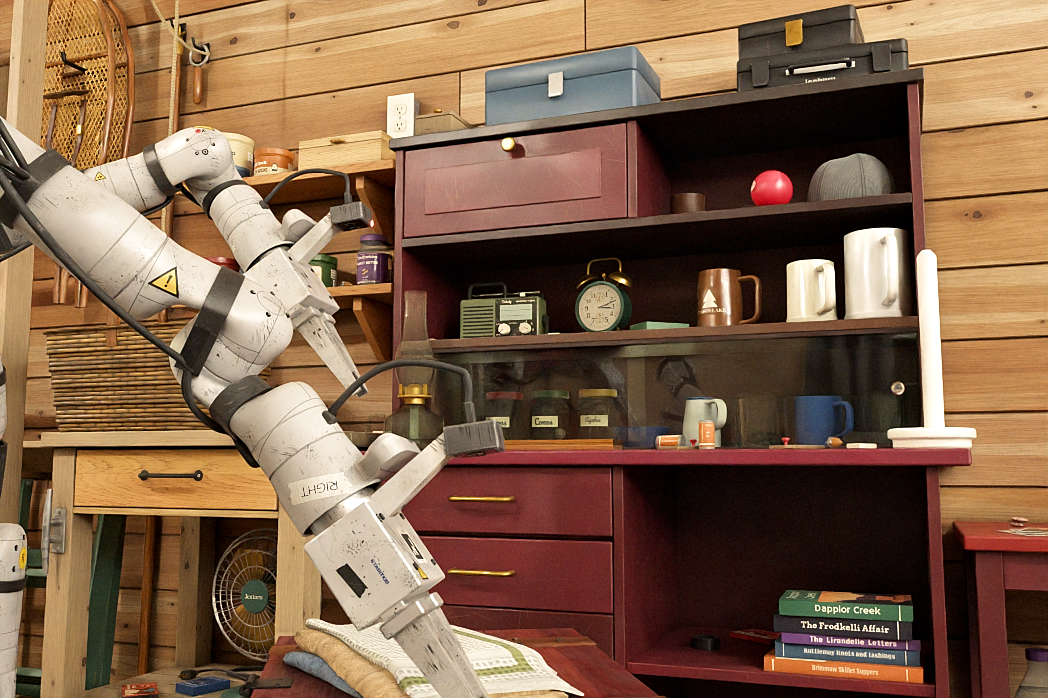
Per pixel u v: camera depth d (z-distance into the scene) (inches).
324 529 29.87
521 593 66.64
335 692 36.97
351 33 96.62
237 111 100.71
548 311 85.41
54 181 29.00
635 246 77.88
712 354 79.79
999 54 74.87
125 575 99.62
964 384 73.11
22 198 28.48
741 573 77.12
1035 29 73.93
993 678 57.00
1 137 27.94
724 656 65.79
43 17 89.55
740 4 82.47
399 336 77.53
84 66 106.41
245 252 48.92
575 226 73.08
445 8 92.99
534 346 73.34
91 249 28.95
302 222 48.69
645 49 85.14
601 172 72.87
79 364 78.77
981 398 72.60
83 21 102.98
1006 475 71.48
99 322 104.39
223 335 30.64
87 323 104.99
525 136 75.47
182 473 73.92
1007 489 71.37
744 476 77.83
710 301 73.48
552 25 88.66
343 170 87.44
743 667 62.27
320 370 93.78
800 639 60.80
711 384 79.56
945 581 72.19
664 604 74.32
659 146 78.54
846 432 67.01
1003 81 74.35
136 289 29.63
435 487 69.83
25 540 51.52
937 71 76.16
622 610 64.04
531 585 66.44
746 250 79.34
